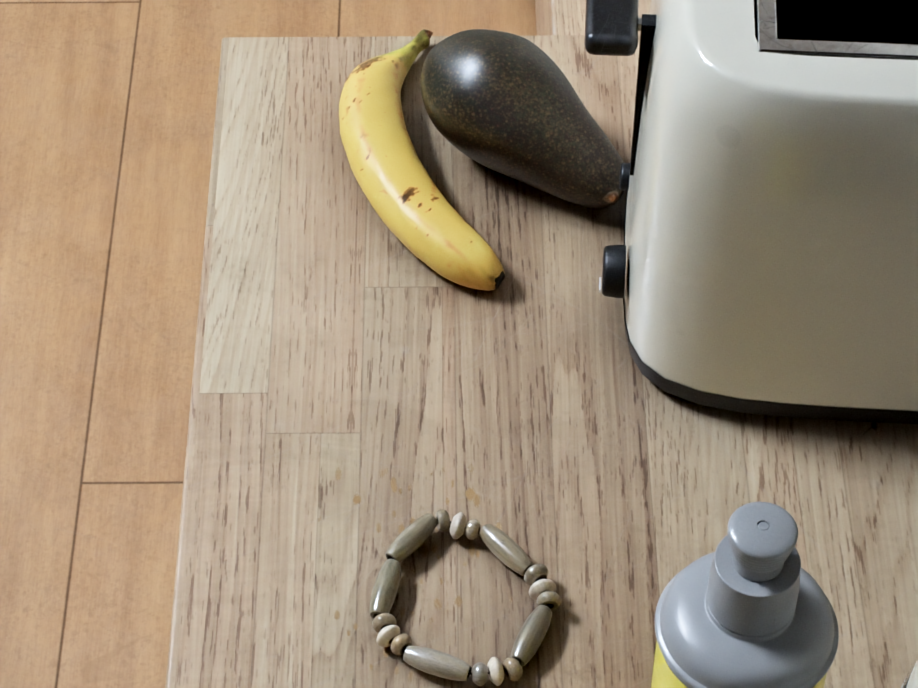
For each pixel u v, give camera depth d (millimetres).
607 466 1019
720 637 824
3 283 2329
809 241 946
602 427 1034
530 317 1077
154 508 2144
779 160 918
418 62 1192
